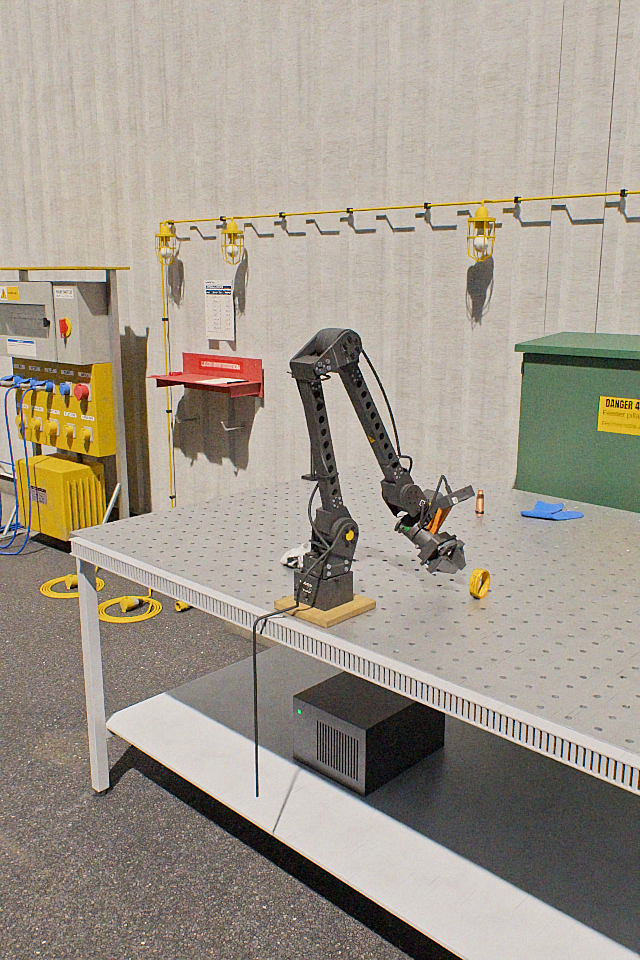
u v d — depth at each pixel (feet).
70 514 15.300
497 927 5.689
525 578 6.618
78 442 15.276
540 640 5.488
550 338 9.620
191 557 7.110
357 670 5.334
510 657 5.243
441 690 4.876
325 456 5.700
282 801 7.055
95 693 8.133
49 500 15.466
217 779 7.364
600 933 5.638
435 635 5.564
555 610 5.982
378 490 9.345
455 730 8.162
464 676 4.998
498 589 6.384
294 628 5.699
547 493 9.443
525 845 6.510
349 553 5.894
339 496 5.845
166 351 15.158
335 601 5.873
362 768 7.059
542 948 5.512
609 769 4.202
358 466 10.529
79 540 7.600
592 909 5.852
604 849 6.465
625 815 6.874
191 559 7.059
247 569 6.819
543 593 6.304
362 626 5.707
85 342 14.385
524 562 6.989
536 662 5.175
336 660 5.449
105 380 14.801
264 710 8.537
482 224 10.303
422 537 6.310
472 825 6.748
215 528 7.930
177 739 8.001
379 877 6.163
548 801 7.057
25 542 15.564
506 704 4.686
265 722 8.307
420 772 7.469
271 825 6.747
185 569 6.818
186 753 7.766
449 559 6.239
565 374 9.059
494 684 4.895
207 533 7.775
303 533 7.777
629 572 6.753
